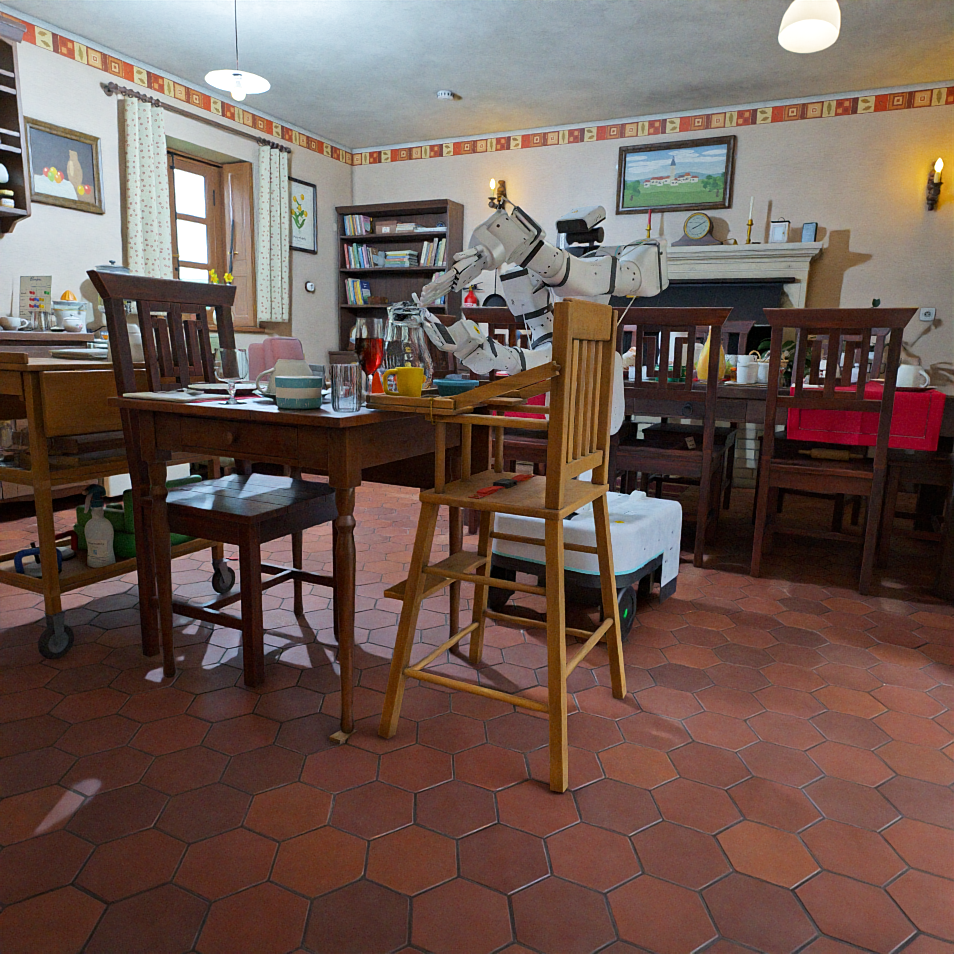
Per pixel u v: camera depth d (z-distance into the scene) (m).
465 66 4.289
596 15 3.582
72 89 3.996
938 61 4.035
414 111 5.154
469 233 5.863
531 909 1.170
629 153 5.193
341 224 6.141
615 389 2.263
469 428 1.698
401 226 5.900
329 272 6.137
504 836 1.341
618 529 2.126
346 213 6.090
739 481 4.785
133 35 3.968
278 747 1.613
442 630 2.290
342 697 1.654
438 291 1.565
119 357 1.893
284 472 4.785
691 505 4.207
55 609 1.988
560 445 1.426
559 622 1.458
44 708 1.754
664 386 2.921
